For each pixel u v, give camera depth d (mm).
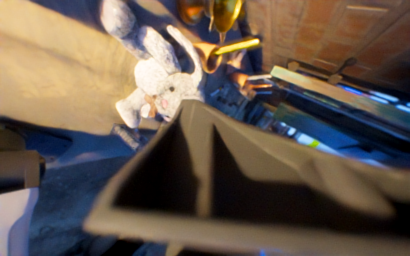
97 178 1480
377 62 364
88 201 1589
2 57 179
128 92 339
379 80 420
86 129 317
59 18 195
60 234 1567
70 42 217
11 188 160
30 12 175
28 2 170
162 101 235
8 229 139
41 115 243
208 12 295
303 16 354
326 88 281
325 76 350
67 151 314
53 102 245
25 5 170
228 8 301
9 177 156
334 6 292
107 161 1443
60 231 1537
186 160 51
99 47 247
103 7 193
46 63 211
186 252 62
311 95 347
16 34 177
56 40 205
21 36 180
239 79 645
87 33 225
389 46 308
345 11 289
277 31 458
